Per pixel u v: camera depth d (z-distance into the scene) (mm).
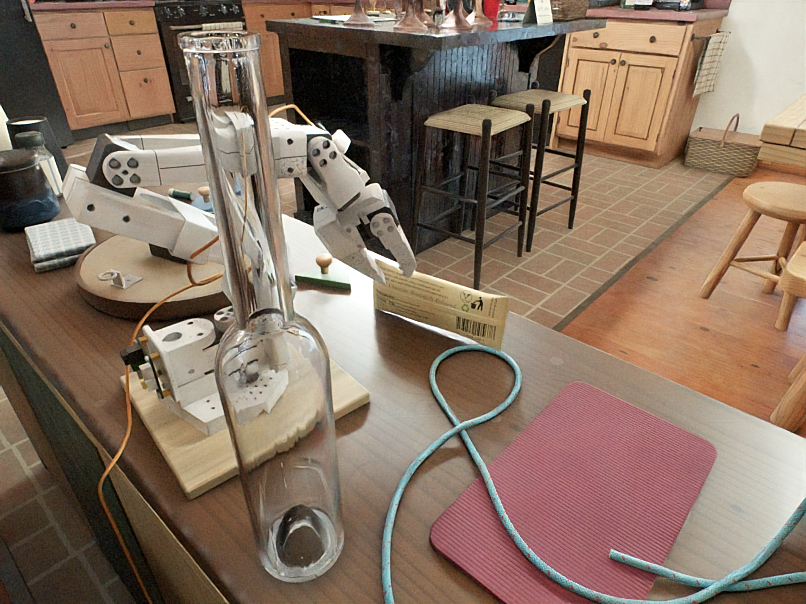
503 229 2651
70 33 3642
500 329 525
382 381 496
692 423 452
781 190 1856
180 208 373
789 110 1526
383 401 473
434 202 2385
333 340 551
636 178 3335
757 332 1894
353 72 2246
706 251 2452
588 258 2384
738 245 1941
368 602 321
